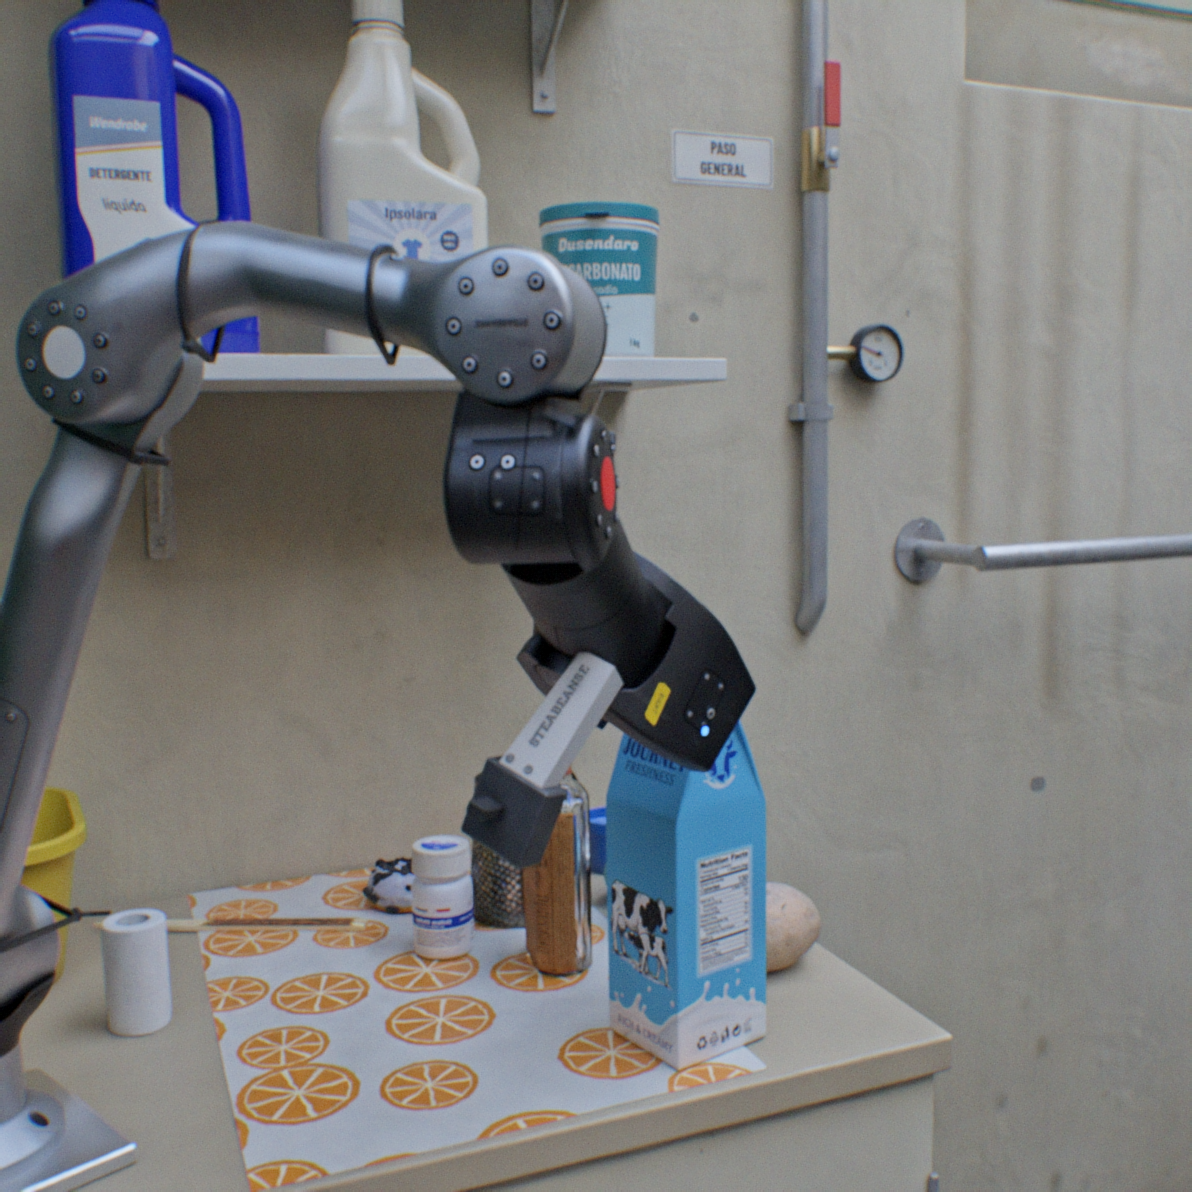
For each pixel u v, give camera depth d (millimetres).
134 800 1165
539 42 1235
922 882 1526
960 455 1485
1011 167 1471
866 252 1407
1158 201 1563
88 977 1001
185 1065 856
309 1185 714
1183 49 1716
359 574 1225
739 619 1392
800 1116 853
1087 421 1554
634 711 712
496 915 1091
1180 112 1562
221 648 1182
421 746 1266
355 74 1044
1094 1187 1692
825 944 1481
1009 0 1605
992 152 1458
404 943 1061
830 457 1416
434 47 1202
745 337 1360
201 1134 768
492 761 665
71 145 949
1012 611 1538
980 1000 1580
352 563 1221
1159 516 1615
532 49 1234
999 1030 1597
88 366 611
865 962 1506
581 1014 924
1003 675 1542
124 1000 894
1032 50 1612
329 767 1233
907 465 1457
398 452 1228
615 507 614
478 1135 763
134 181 966
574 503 571
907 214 1422
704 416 1350
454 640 1268
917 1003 1542
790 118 1354
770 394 1378
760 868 864
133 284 605
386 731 1251
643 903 852
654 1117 795
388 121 1044
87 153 951
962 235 1454
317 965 1018
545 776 657
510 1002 945
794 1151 854
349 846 1248
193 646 1173
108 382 613
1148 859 1667
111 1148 732
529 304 560
